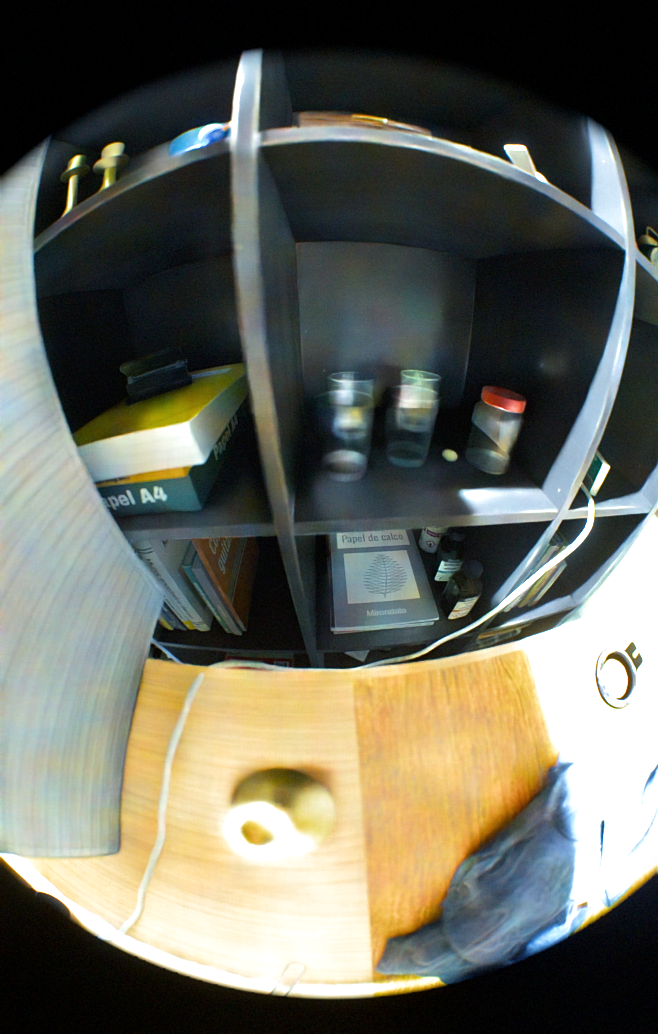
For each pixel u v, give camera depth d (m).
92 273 0.174
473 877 0.064
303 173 0.101
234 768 0.172
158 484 0.274
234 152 0.055
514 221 0.128
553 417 0.275
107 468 0.240
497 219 0.139
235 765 0.175
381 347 0.462
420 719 0.207
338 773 0.174
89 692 0.147
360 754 0.186
